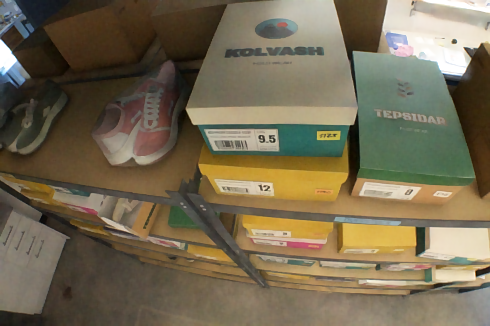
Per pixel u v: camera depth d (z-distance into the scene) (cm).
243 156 47.1
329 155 44.5
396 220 50.9
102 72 96.3
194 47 85.5
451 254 72.5
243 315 199.2
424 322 174.5
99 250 242.2
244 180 51.0
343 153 45.0
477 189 50.6
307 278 152.4
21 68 524.6
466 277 99.9
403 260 83.6
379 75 55.0
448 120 46.3
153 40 102.9
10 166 73.5
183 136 68.9
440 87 51.4
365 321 184.1
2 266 167.1
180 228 100.8
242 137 42.4
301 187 50.3
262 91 37.1
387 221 51.9
